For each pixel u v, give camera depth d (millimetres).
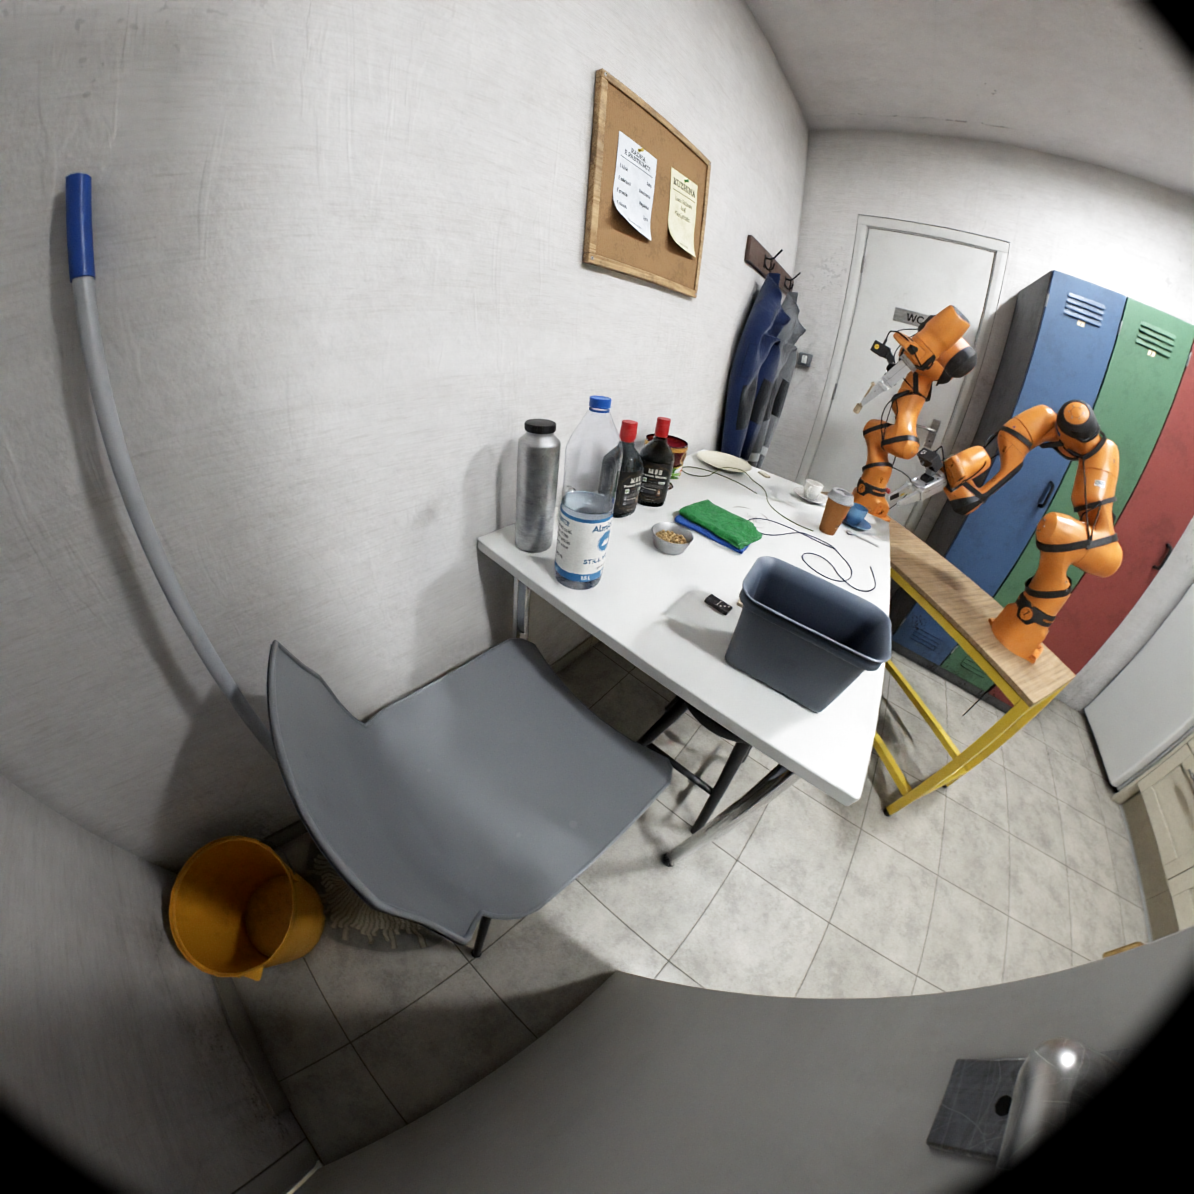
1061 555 432
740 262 1070
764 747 379
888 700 1115
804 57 646
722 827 536
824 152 1109
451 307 509
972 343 1008
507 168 446
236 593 445
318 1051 270
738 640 460
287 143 256
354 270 391
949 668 1122
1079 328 477
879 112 757
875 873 585
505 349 611
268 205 283
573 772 586
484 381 612
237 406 365
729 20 503
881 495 1134
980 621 656
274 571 480
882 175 978
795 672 408
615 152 535
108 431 231
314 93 238
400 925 556
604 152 521
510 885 403
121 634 328
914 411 963
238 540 425
